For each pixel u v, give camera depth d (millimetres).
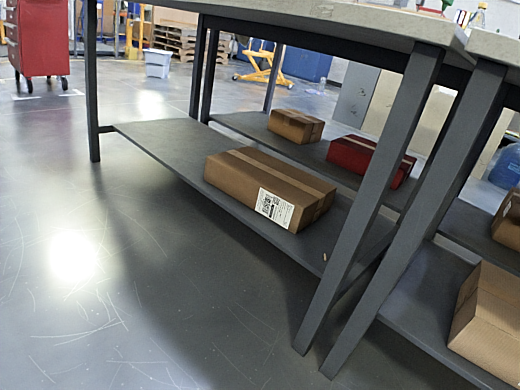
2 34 4673
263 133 1921
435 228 1102
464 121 434
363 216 595
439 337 718
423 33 408
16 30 2188
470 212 1446
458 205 1494
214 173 1168
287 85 5046
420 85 464
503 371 608
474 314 640
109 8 6854
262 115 2318
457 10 4430
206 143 1586
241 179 1089
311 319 767
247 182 1073
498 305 667
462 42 441
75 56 4329
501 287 733
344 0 544
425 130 2883
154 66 3787
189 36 5479
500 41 346
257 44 7111
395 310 781
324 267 887
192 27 6489
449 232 1219
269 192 1017
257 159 1236
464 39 443
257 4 588
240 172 1099
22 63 2302
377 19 446
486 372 635
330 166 1625
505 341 594
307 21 629
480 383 612
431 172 488
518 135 4228
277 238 969
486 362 632
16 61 2384
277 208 1015
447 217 1343
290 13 545
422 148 2947
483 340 628
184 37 5373
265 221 1042
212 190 1163
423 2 753
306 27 913
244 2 608
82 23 5474
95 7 1229
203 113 2005
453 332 704
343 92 3363
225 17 1540
